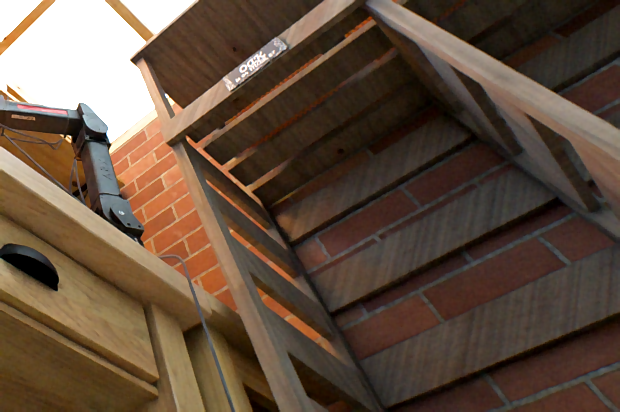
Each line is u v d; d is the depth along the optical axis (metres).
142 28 1.961
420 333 0.955
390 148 1.215
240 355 0.883
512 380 0.843
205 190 1.047
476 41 1.138
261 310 0.808
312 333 1.122
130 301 0.771
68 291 0.673
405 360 0.947
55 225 0.701
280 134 1.260
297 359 0.801
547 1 1.081
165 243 1.613
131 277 0.763
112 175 1.004
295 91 1.192
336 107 1.218
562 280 0.851
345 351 1.007
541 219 0.940
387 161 1.201
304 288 1.143
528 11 1.093
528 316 0.856
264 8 1.483
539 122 0.751
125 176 1.984
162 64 1.578
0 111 1.089
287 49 1.065
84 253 0.733
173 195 1.717
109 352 0.655
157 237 1.656
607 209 0.842
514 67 1.136
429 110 1.224
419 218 1.098
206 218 0.982
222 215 1.058
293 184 1.349
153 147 1.960
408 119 1.251
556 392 0.798
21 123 1.125
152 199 1.785
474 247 0.992
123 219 0.879
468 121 1.092
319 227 1.239
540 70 1.069
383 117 1.236
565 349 0.819
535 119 0.748
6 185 0.661
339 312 1.096
